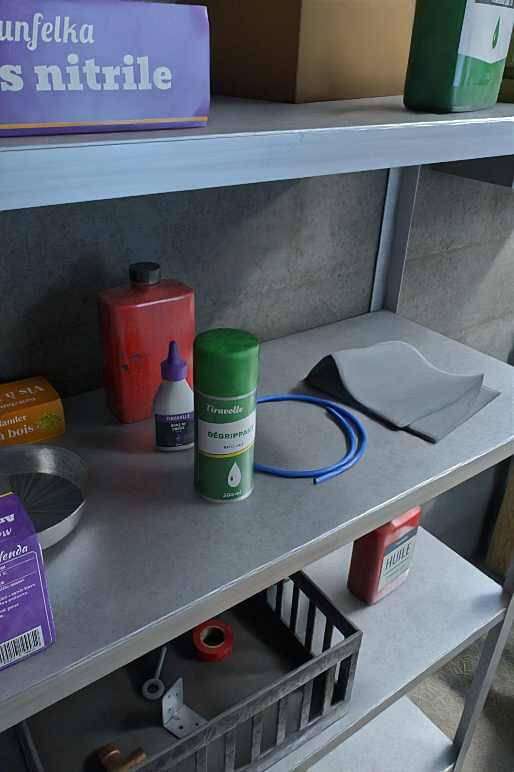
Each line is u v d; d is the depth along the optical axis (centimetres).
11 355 77.1
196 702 88.1
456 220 118.7
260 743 83.3
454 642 99.3
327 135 41.4
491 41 52.7
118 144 33.4
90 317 81.4
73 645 49.9
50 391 74.5
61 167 32.1
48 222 73.0
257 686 90.6
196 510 64.6
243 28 56.0
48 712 86.0
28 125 32.8
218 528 62.4
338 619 83.0
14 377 78.6
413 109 55.1
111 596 54.4
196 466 65.5
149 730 84.3
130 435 76.1
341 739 86.8
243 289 94.7
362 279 109.8
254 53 56.2
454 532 178.2
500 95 65.7
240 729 84.9
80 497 63.9
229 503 65.7
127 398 76.0
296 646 95.0
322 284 104.4
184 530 61.9
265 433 77.6
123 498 65.8
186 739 66.9
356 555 102.9
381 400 84.5
